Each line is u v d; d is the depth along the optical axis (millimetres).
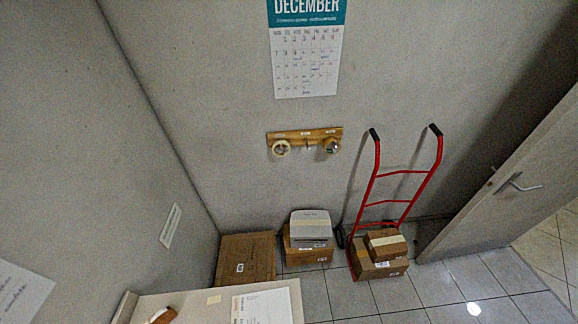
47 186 497
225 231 1723
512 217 1293
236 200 1461
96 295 598
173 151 1102
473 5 798
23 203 447
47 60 518
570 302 1418
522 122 1236
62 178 533
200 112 985
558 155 890
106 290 632
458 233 1312
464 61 946
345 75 935
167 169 1030
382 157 1317
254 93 949
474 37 879
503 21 847
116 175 710
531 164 900
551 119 750
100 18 692
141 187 830
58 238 511
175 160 1115
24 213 447
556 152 870
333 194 1528
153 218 890
